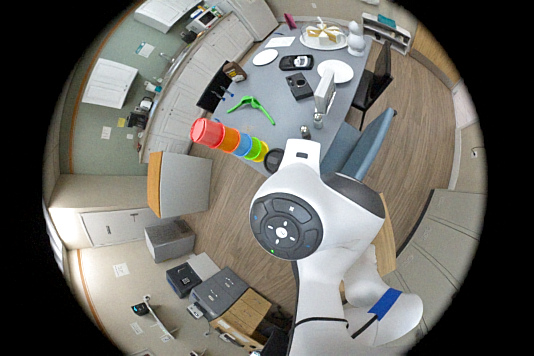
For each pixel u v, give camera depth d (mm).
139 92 1018
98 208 659
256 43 1495
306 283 127
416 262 372
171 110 1306
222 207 1672
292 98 517
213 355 440
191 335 626
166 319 648
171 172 1208
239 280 1513
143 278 962
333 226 93
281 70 537
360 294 167
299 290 126
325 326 58
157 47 707
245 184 1507
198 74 1275
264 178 1399
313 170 204
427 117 487
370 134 373
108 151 988
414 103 565
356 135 610
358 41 242
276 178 125
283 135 539
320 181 140
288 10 863
